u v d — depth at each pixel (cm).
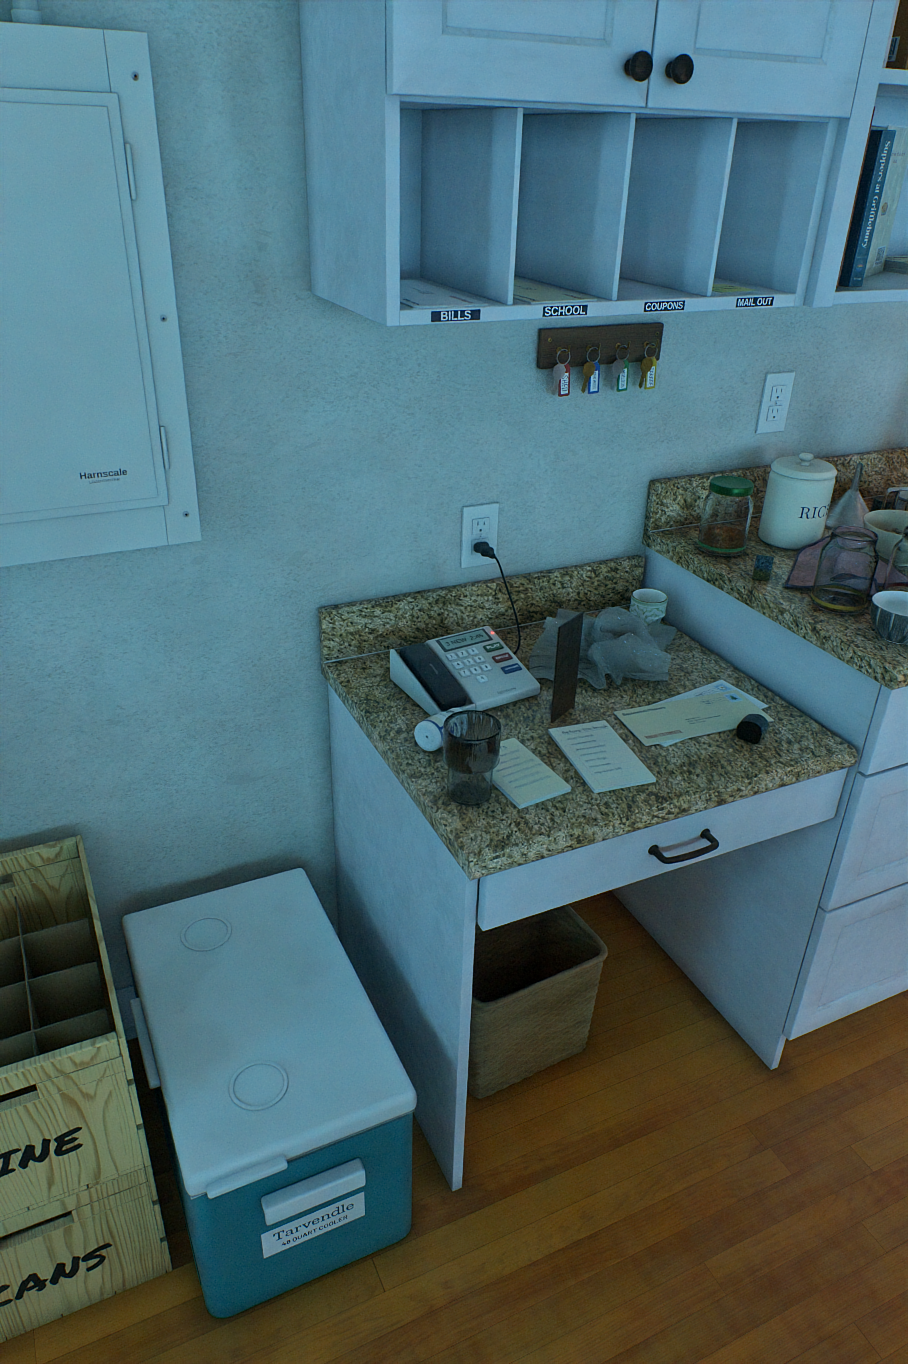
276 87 128.9
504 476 172.1
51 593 146.8
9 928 162.5
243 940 166.7
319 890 198.4
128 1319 146.4
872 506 203.4
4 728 153.4
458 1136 158.6
